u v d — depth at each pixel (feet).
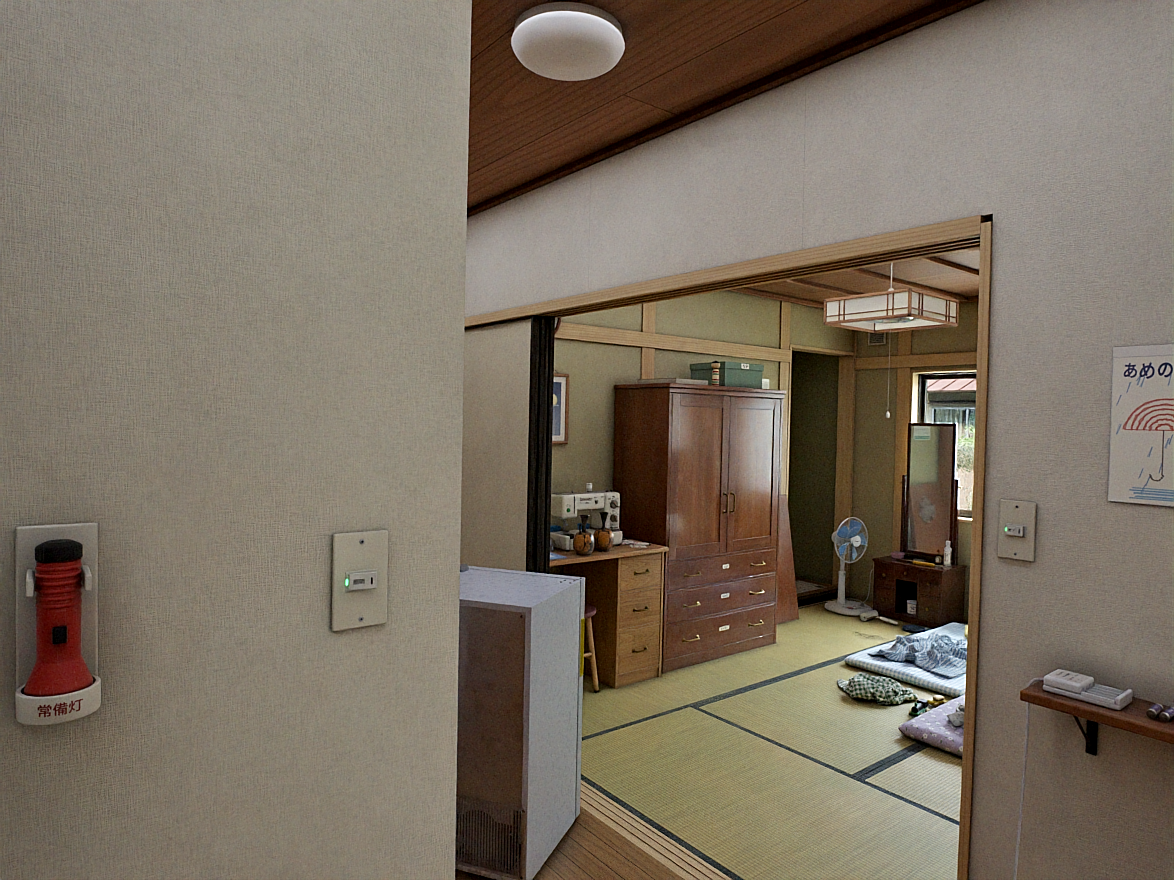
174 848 2.606
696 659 13.935
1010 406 4.929
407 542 3.128
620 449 14.359
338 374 2.927
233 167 2.666
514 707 7.080
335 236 2.903
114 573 2.475
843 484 19.775
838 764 9.908
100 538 2.447
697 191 7.254
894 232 5.573
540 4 5.441
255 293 2.727
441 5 3.149
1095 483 4.526
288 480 2.820
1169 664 4.213
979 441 5.065
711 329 16.198
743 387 14.910
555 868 7.468
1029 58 4.832
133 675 2.516
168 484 2.568
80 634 2.288
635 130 7.798
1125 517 4.397
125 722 2.505
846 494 19.701
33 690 2.185
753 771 9.668
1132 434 4.360
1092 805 4.514
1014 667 4.893
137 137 2.477
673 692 12.462
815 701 12.174
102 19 2.403
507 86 6.819
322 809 2.933
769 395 14.982
